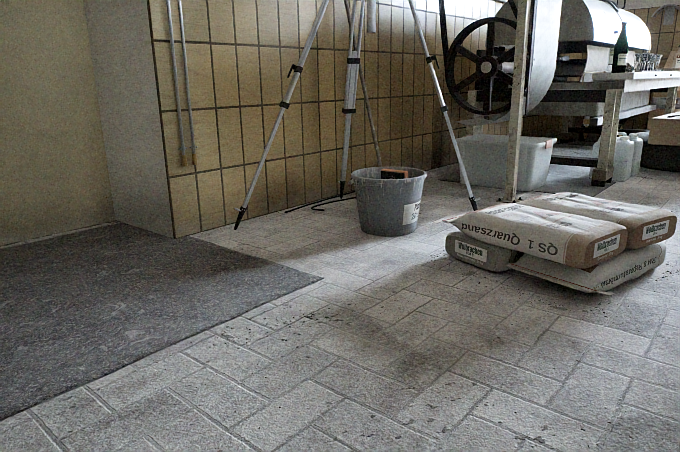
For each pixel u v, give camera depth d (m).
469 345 1.383
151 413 1.125
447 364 1.293
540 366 1.275
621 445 0.996
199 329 1.502
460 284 1.797
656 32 6.037
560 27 3.535
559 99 3.395
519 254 1.901
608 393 1.161
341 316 1.571
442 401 1.145
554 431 1.040
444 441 1.018
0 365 1.329
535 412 1.100
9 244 2.372
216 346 1.407
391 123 3.586
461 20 4.097
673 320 1.499
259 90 2.635
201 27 2.318
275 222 2.652
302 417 1.100
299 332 1.476
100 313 1.622
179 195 2.373
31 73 2.339
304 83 2.872
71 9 2.424
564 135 5.548
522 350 1.352
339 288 1.785
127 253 2.201
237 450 1.005
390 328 1.488
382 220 2.335
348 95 2.817
